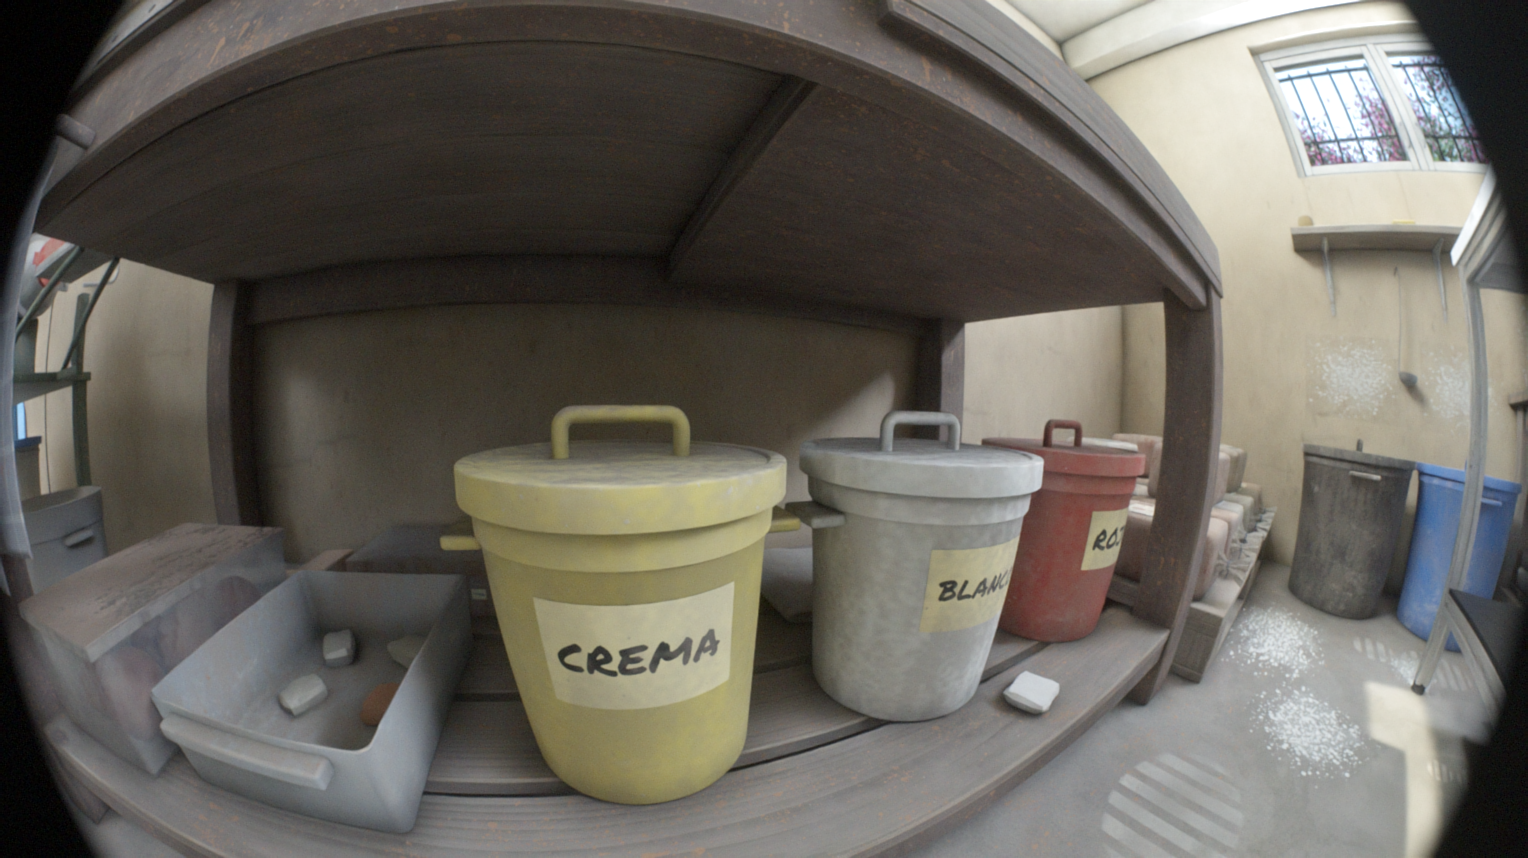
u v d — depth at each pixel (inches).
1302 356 29.88
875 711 15.57
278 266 16.96
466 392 28.32
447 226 19.85
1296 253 27.30
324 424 23.52
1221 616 18.41
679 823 10.32
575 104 11.54
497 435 29.64
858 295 33.43
